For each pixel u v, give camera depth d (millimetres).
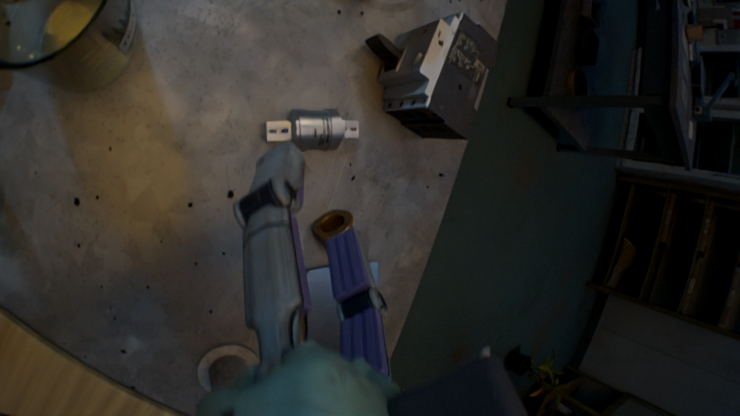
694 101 1166
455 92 230
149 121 178
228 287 224
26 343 138
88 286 170
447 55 221
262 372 55
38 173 143
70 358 160
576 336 2903
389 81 247
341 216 246
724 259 2013
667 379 2128
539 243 2084
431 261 1571
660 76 1000
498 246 1834
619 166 2632
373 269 278
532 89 1777
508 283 1967
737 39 2057
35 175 142
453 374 50
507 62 1627
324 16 224
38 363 143
